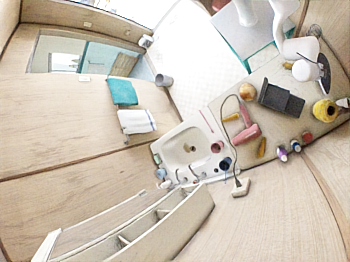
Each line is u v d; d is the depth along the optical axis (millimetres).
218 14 693
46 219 431
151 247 249
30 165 498
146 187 1043
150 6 2004
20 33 574
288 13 180
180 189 582
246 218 307
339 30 162
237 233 266
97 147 913
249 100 627
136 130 1139
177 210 361
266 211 281
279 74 506
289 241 143
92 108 1020
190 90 1755
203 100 1650
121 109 1248
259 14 525
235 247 220
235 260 180
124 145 1095
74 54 1585
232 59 1307
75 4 929
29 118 584
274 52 987
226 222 341
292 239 142
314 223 132
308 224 142
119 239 302
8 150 403
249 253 179
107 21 1409
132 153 1114
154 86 1836
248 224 277
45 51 1179
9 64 487
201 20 1433
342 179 147
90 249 232
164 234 292
